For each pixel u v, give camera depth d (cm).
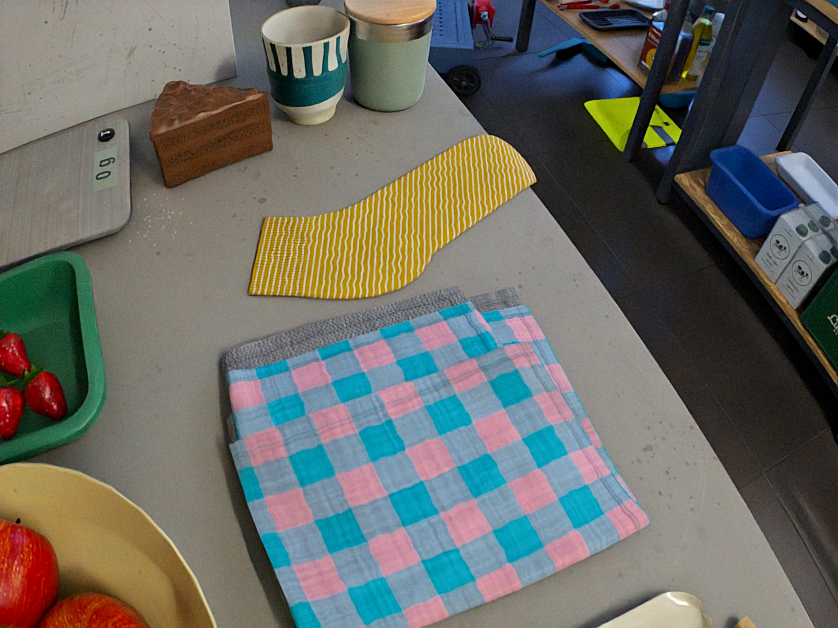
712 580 33.8
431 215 49.8
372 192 51.3
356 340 41.5
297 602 29.7
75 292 40.7
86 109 55.2
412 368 39.5
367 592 31.0
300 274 45.4
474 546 32.9
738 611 32.6
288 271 45.5
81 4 45.9
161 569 29.2
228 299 44.0
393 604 30.8
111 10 48.1
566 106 214.8
